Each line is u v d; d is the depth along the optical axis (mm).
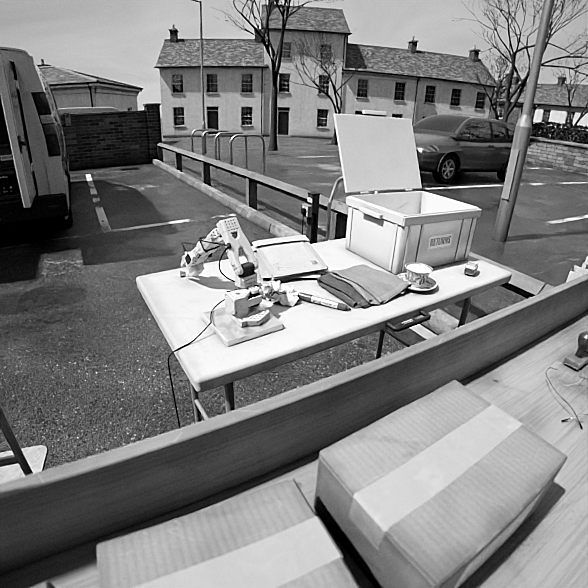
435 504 311
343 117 1380
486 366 651
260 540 299
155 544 289
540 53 3284
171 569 272
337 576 273
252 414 396
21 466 1127
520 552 355
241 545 294
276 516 321
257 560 283
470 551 271
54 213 3411
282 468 461
